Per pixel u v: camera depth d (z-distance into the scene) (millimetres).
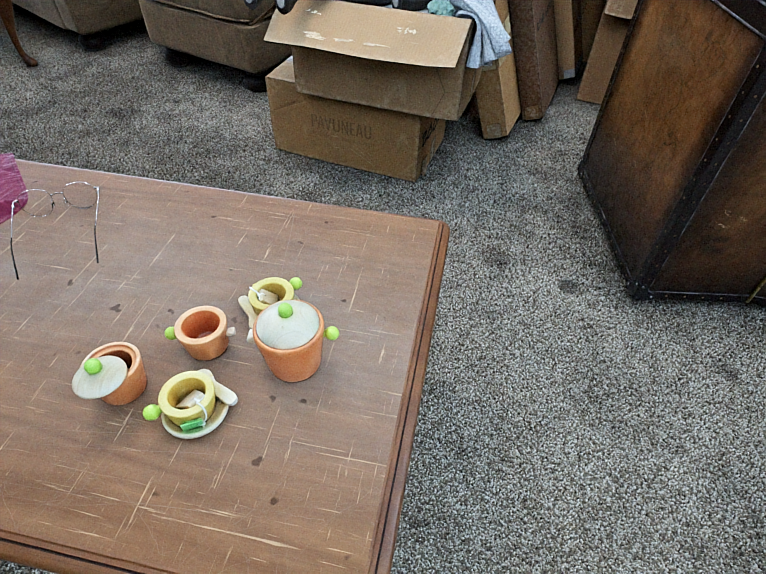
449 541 794
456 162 1583
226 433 499
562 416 962
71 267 660
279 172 1520
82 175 809
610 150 1302
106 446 487
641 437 929
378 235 721
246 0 1085
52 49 2136
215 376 546
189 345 529
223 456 483
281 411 518
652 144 1090
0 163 825
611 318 1137
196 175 1494
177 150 1592
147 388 534
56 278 645
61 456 479
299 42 1125
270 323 495
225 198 774
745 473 885
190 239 705
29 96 1823
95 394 469
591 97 1880
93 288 634
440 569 765
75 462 475
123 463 475
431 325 618
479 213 1400
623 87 1243
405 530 805
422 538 801
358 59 1235
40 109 1758
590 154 1435
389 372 555
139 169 1512
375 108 1370
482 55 1160
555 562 778
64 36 2240
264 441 494
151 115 1746
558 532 813
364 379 548
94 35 2085
